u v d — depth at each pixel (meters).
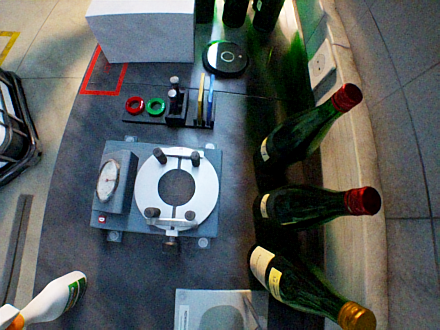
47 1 1.696
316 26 0.415
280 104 0.565
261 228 0.462
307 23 0.459
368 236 0.252
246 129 0.528
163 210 0.372
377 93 0.299
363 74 0.332
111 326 0.360
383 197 0.277
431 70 0.202
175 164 0.400
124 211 0.350
